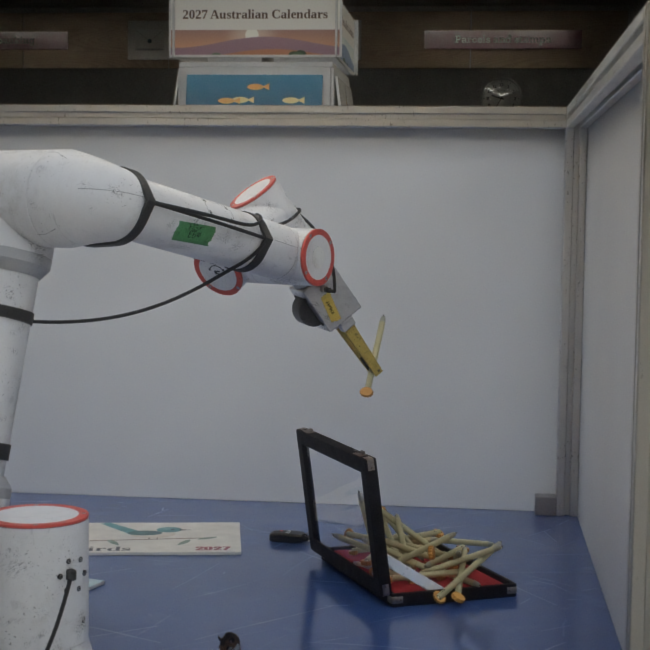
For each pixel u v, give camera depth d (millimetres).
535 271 2667
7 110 2717
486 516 2646
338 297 2081
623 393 1877
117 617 1943
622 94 1922
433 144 2671
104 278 2761
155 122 2686
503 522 2595
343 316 2088
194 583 2130
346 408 2727
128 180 1606
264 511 2664
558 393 2670
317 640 1849
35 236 1614
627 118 1903
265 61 3169
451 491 2716
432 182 2676
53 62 10159
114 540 2380
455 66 9814
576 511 2652
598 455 2232
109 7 10096
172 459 2773
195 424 2763
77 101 10176
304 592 2087
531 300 2672
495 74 9801
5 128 2761
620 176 1980
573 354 2637
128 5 9990
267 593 2078
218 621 1930
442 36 9796
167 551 2307
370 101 9920
